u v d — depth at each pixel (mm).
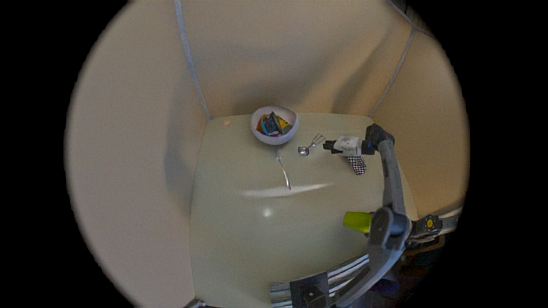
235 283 270
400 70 406
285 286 247
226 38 370
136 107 185
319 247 355
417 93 336
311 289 215
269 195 479
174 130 372
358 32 320
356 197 463
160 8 114
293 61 496
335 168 552
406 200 413
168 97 320
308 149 612
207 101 628
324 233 386
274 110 667
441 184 204
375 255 121
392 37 264
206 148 600
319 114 783
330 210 439
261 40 400
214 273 285
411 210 369
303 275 293
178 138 399
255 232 394
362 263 259
